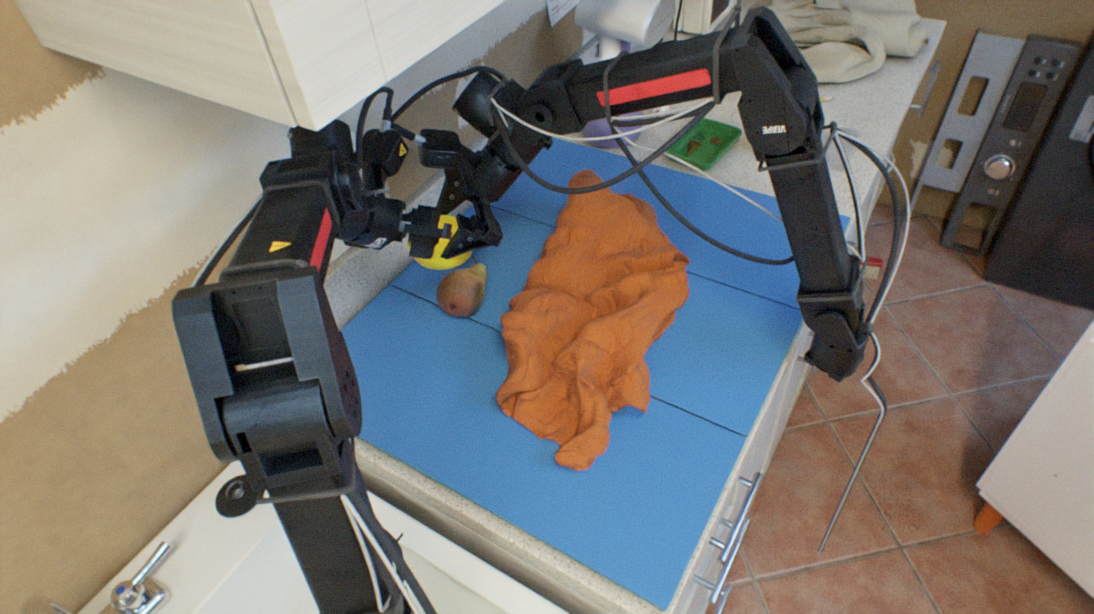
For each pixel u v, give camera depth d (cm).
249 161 80.0
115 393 75.1
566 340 89.1
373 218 72.9
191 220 76.1
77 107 62.6
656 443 82.0
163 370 79.3
